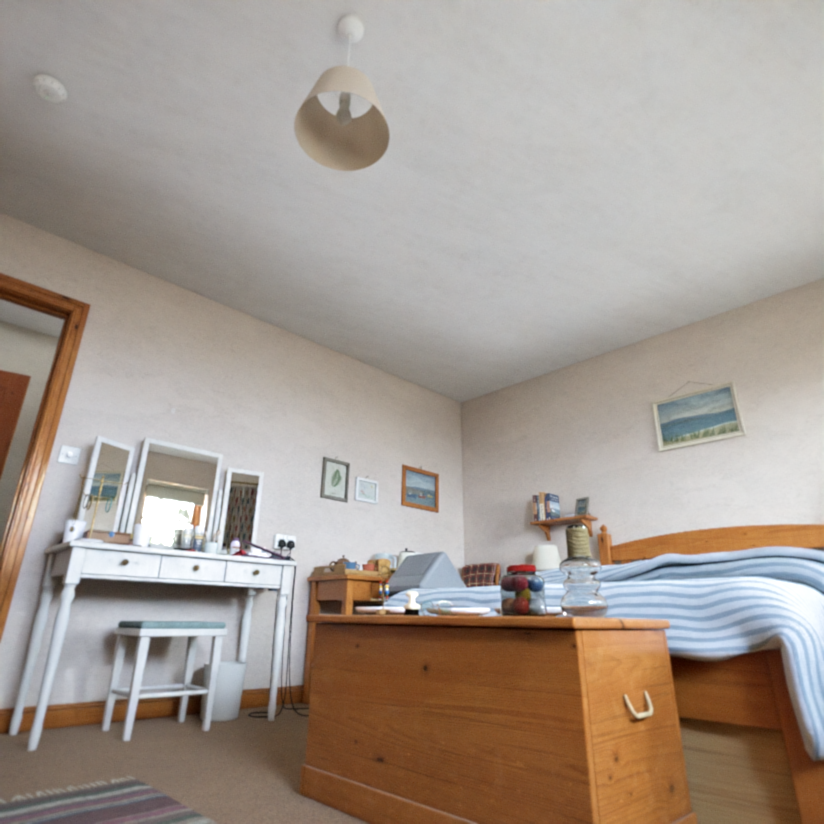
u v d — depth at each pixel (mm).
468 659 1257
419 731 1304
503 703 1162
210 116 2218
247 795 1528
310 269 3181
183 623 2419
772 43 1906
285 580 2870
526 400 4534
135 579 2382
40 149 2389
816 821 1130
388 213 2732
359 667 1511
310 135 1774
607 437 3912
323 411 3913
